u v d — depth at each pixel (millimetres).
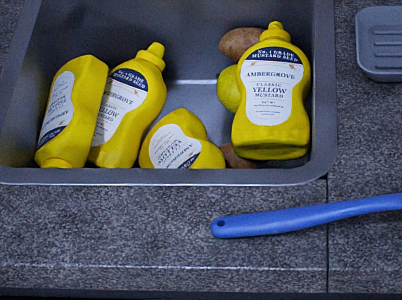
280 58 1241
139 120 1268
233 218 993
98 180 1062
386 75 1116
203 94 1395
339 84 1140
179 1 1323
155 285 998
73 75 1256
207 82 1411
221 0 1317
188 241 997
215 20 1340
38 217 1035
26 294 1098
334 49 1181
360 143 1072
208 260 978
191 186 1048
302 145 1189
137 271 984
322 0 1248
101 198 1046
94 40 1380
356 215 971
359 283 971
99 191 1054
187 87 1408
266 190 1036
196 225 1011
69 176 1070
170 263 979
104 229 1016
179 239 1000
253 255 978
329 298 1059
